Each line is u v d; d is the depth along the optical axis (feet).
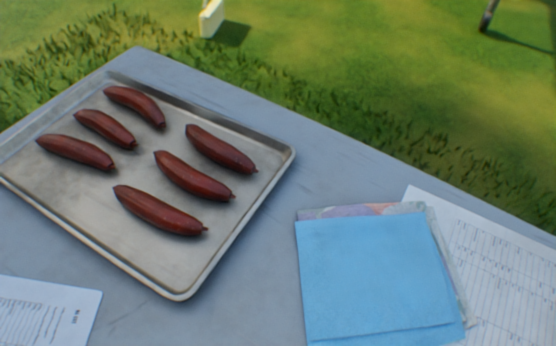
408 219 1.480
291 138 1.830
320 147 1.803
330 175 1.698
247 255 1.428
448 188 1.688
